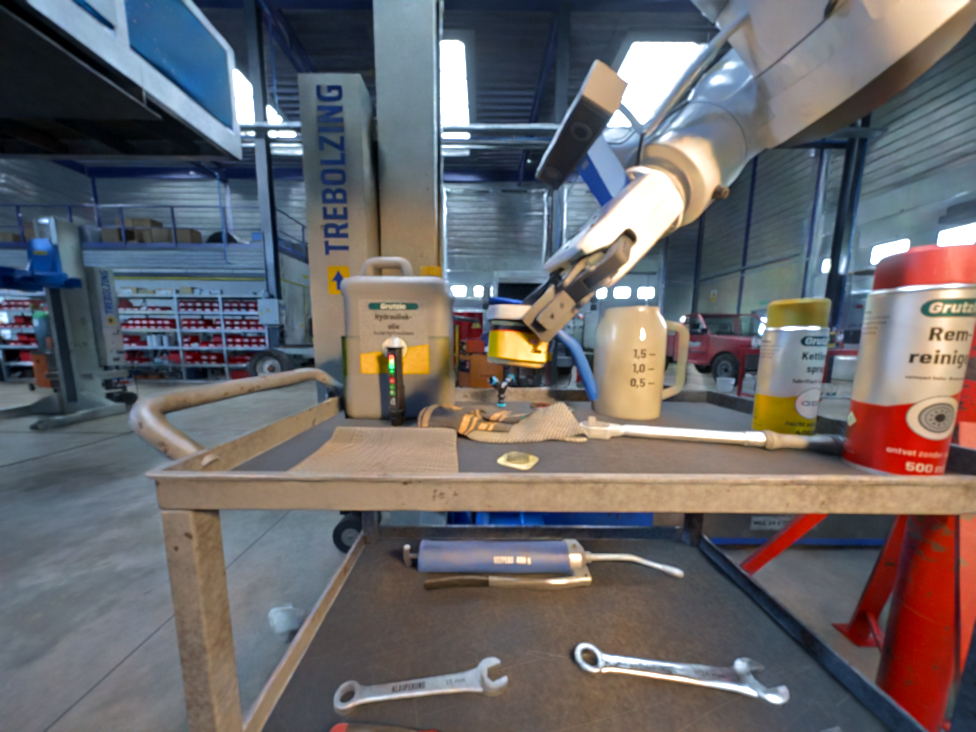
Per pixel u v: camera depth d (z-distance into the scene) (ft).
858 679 1.338
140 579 4.143
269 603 3.784
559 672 1.422
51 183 38.041
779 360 1.388
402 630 1.621
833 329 21.219
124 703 2.742
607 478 0.803
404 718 1.246
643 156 0.899
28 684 2.885
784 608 1.667
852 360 25.241
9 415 12.172
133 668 3.031
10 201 34.690
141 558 4.536
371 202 3.850
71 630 3.418
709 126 0.797
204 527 0.874
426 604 1.781
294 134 34.587
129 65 5.628
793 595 3.961
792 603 3.840
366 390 1.667
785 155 31.212
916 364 0.966
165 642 3.292
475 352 16.825
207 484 0.817
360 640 1.566
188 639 0.882
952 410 0.953
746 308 35.588
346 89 3.473
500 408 2.005
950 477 0.818
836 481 0.804
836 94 0.643
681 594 1.865
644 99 31.583
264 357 19.321
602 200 0.949
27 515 5.600
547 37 22.977
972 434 1.859
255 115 19.512
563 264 0.967
